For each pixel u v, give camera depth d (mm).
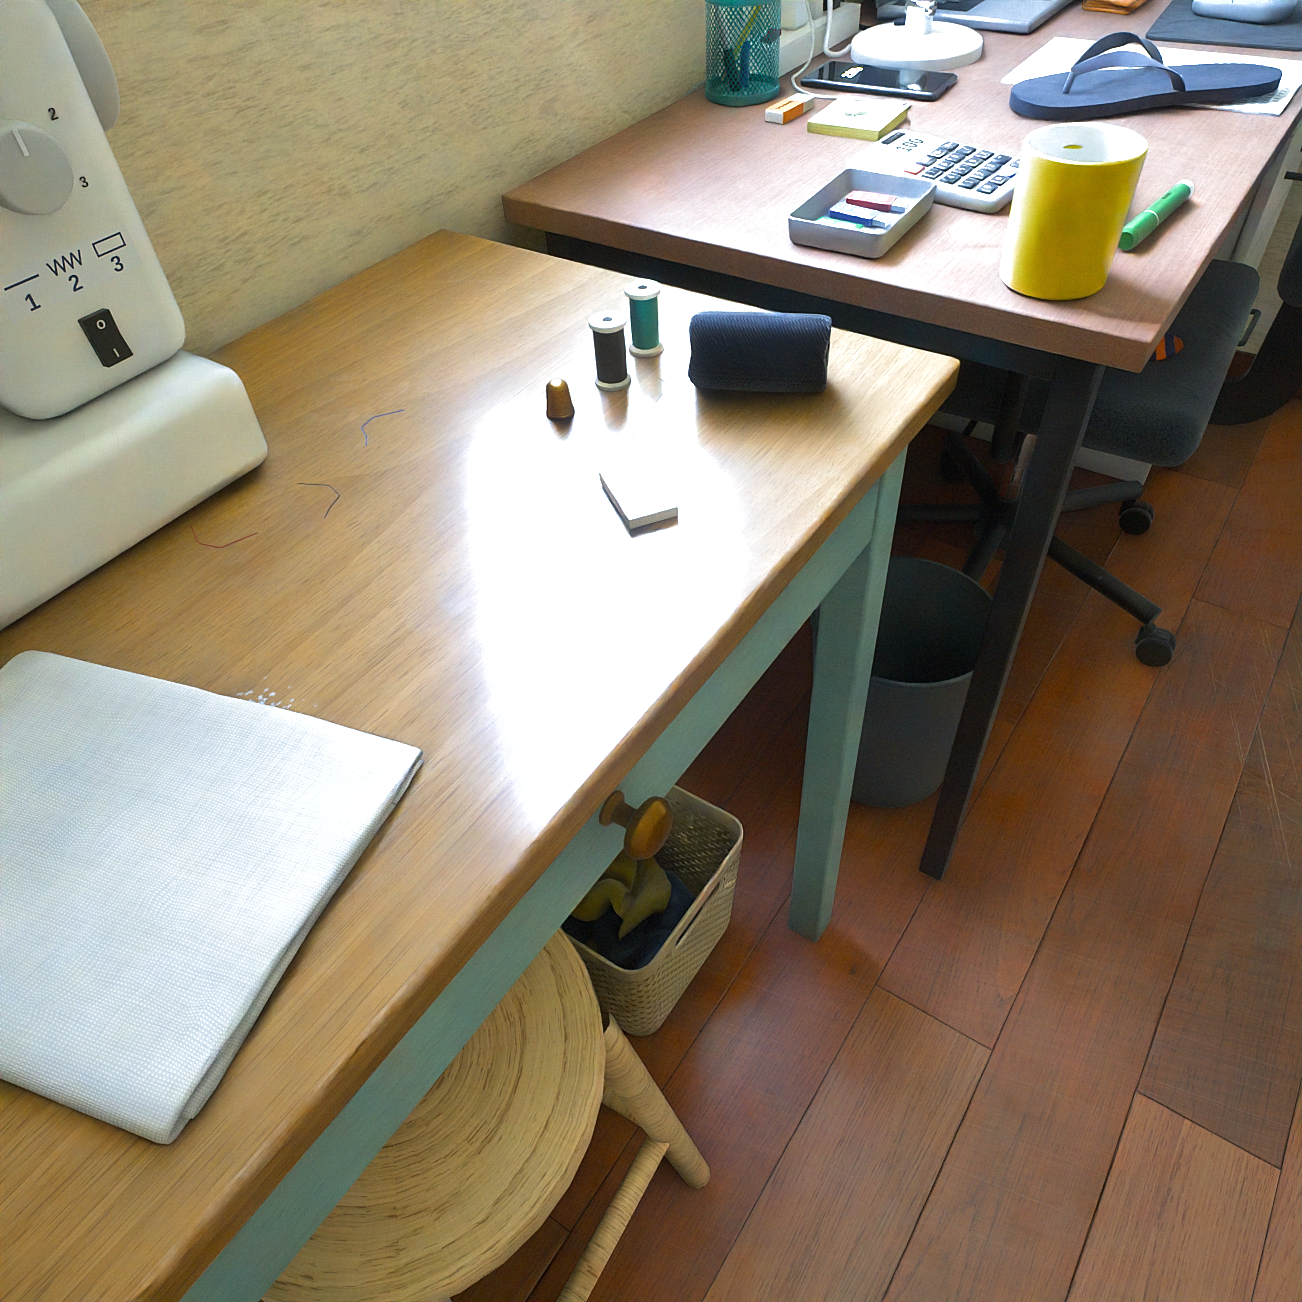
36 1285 297
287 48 695
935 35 1106
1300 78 988
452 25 804
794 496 552
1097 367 701
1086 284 684
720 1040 1088
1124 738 1352
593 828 492
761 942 1168
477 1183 585
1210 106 950
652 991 1005
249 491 586
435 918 377
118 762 433
